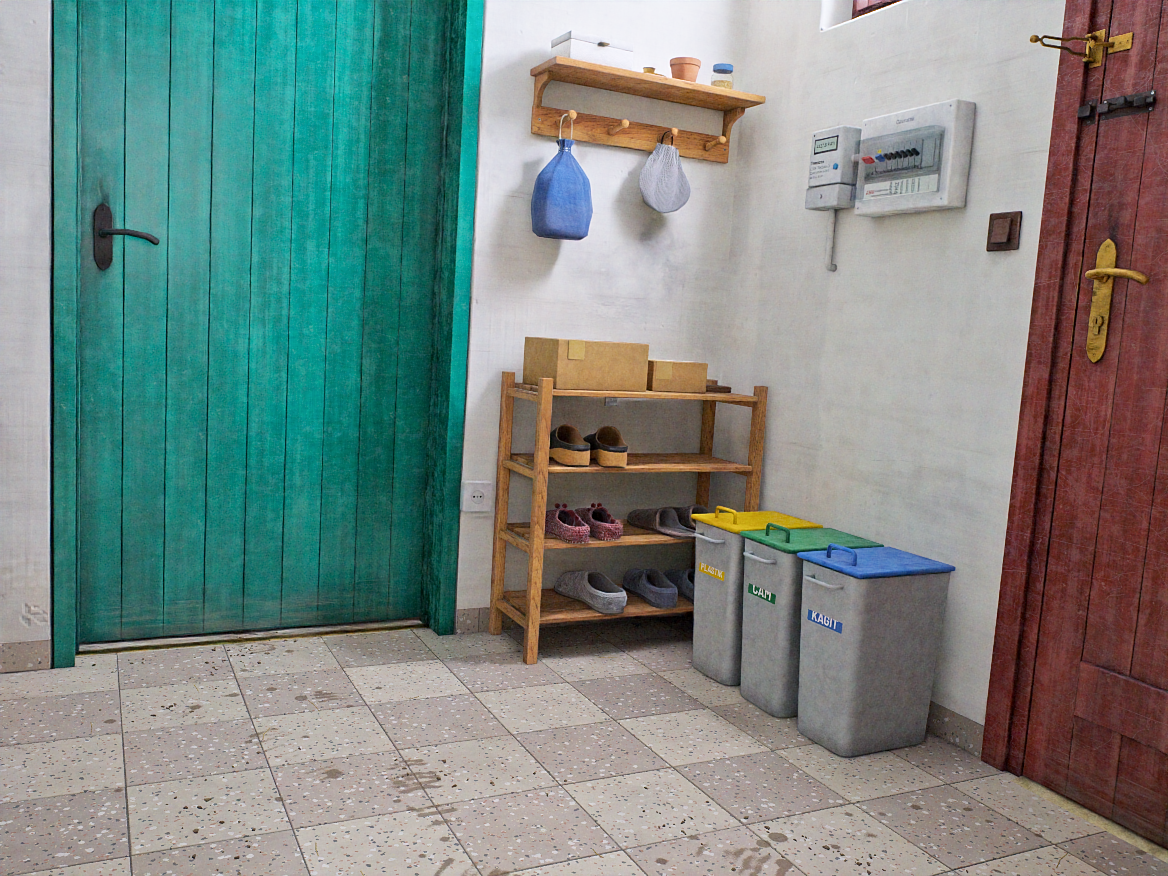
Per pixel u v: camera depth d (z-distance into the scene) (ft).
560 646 9.051
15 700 7.096
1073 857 5.789
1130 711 6.049
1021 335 6.842
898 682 7.077
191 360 8.381
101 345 8.066
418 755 6.607
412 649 8.719
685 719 7.511
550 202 8.706
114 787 5.919
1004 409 6.968
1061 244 6.501
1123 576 6.150
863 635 6.838
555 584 9.431
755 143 9.599
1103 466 6.274
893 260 7.944
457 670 8.262
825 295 8.679
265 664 8.126
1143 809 6.027
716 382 9.966
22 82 7.155
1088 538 6.367
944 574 7.112
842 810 6.196
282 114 8.444
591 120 9.068
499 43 8.663
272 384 8.697
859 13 8.767
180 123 8.109
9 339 7.327
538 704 7.628
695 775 6.563
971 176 7.238
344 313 8.891
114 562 8.322
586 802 6.094
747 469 9.261
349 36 8.601
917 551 7.698
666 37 9.366
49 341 7.452
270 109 8.397
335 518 9.098
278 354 8.687
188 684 7.596
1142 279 5.843
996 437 7.029
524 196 8.951
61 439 7.559
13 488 7.463
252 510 8.762
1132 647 6.096
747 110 9.719
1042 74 6.695
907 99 7.813
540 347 8.670
